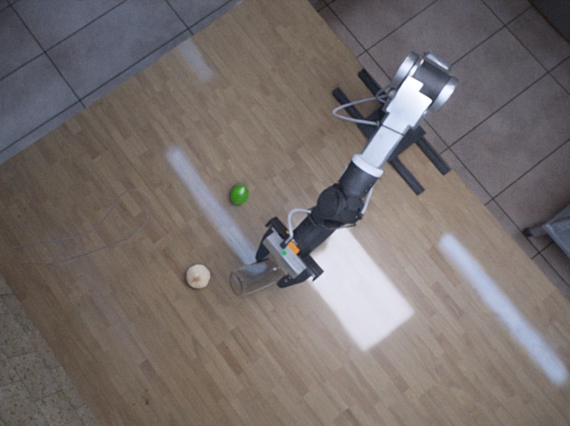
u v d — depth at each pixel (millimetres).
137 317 1051
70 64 2076
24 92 2050
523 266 1077
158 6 2131
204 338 1043
